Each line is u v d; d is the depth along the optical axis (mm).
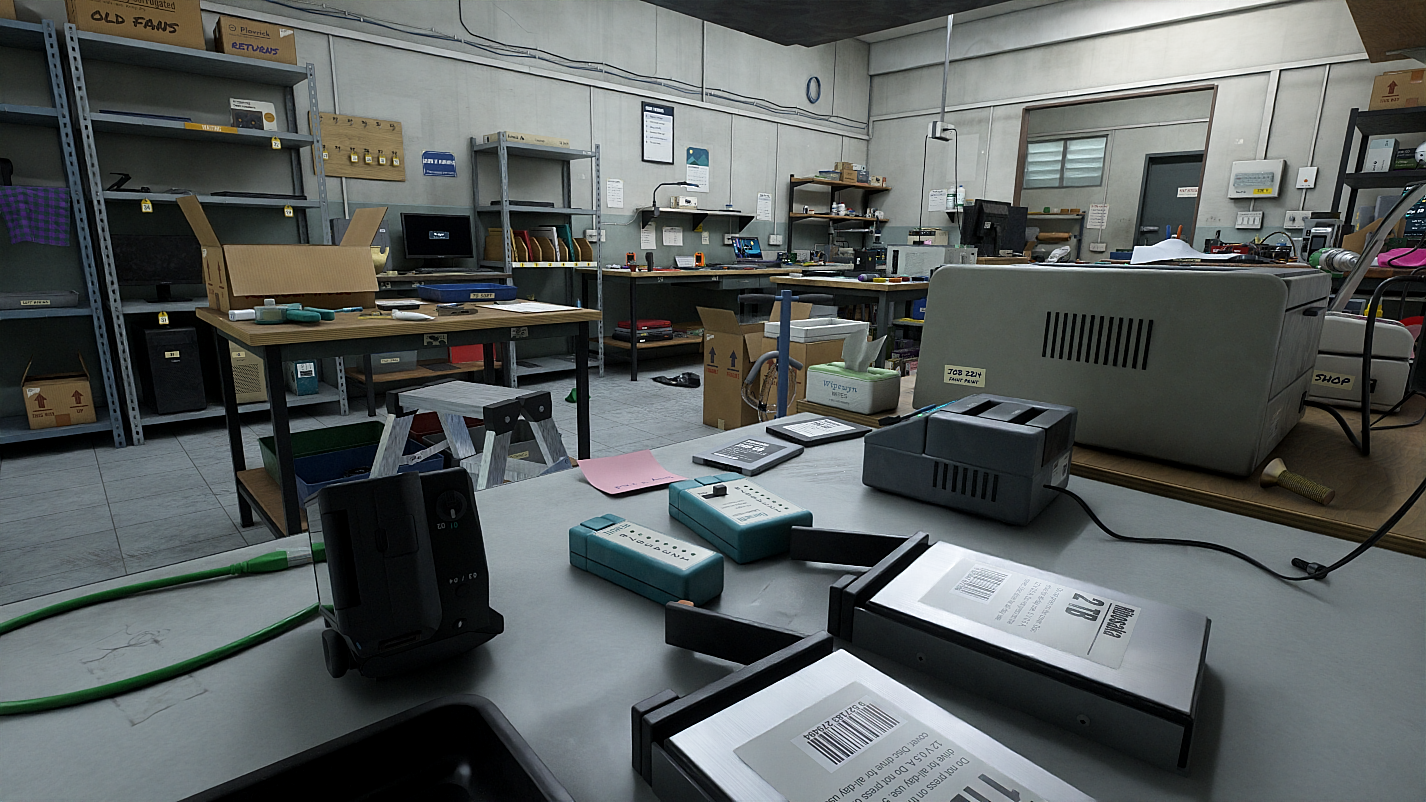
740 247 6010
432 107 4290
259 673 342
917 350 4196
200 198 3216
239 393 3487
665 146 5559
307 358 1762
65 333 3307
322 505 286
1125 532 533
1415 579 464
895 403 914
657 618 399
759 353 3515
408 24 4116
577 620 395
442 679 340
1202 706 331
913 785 243
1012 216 4935
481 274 4062
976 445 542
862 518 551
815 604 418
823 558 464
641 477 635
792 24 478
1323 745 305
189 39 3131
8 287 3148
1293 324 675
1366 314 1562
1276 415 699
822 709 281
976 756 257
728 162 6068
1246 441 644
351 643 290
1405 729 317
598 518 472
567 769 284
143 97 3357
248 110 3444
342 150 3977
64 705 313
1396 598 438
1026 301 772
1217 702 334
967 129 6608
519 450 2303
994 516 542
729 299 6362
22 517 2381
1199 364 663
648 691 334
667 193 5664
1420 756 300
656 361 5711
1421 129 4307
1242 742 307
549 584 436
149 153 3407
